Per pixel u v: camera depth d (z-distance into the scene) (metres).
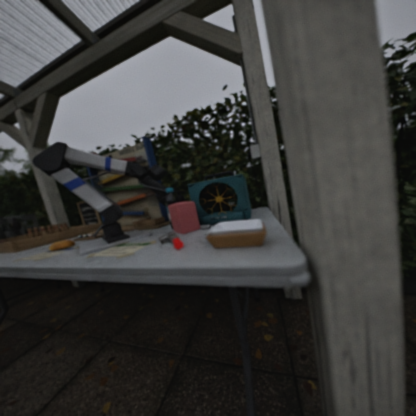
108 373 0.648
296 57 0.171
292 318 0.790
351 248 0.189
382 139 0.163
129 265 0.291
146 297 1.182
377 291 0.189
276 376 0.551
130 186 0.829
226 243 0.296
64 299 1.325
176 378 0.594
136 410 0.510
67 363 0.720
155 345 0.755
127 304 1.128
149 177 0.627
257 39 0.712
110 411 0.516
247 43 0.726
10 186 1.869
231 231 0.288
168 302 1.081
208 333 0.779
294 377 0.542
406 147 0.953
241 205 0.553
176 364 0.648
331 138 0.175
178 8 0.784
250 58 0.734
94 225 0.987
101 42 0.941
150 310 1.024
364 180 0.173
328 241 0.195
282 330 0.732
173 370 0.625
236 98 1.005
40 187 1.351
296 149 0.208
